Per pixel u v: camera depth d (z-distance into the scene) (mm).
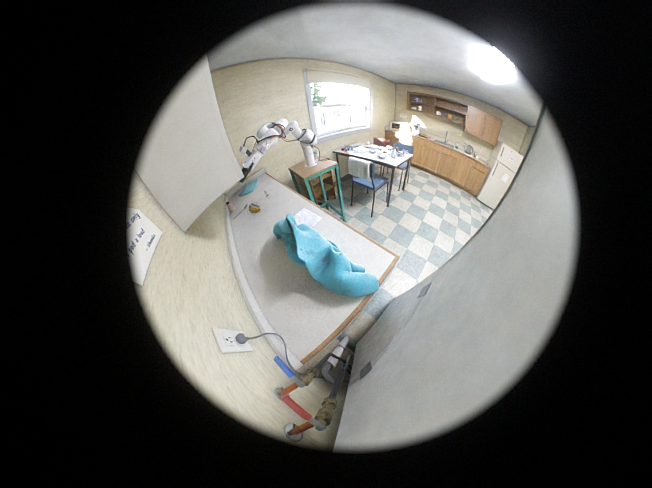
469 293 153
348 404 97
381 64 898
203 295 145
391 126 2709
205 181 201
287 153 1426
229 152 233
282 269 501
